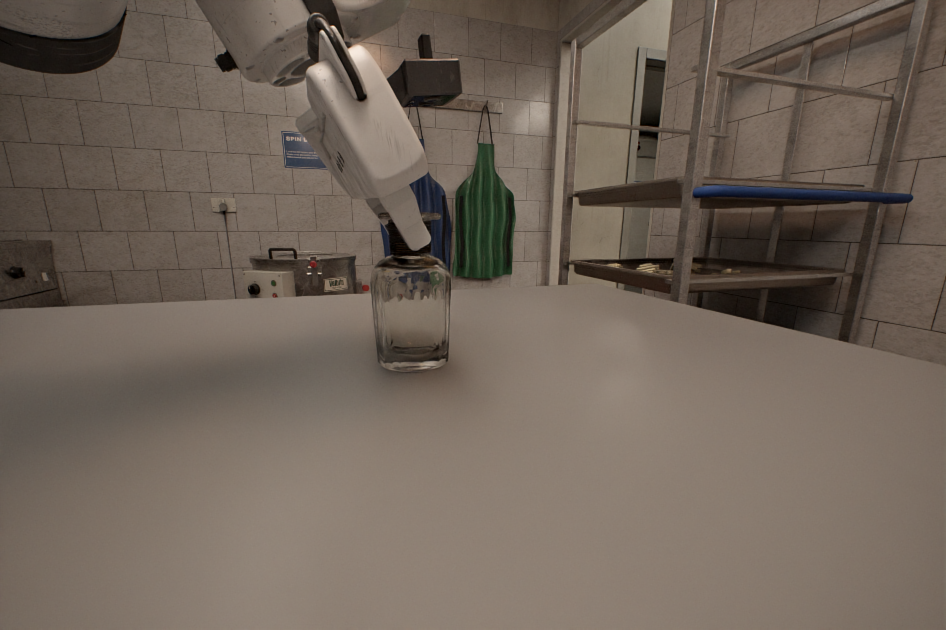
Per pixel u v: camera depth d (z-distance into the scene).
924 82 0.950
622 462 0.205
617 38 2.603
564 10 2.398
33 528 0.159
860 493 0.182
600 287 0.788
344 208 2.341
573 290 0.750
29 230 1.941
